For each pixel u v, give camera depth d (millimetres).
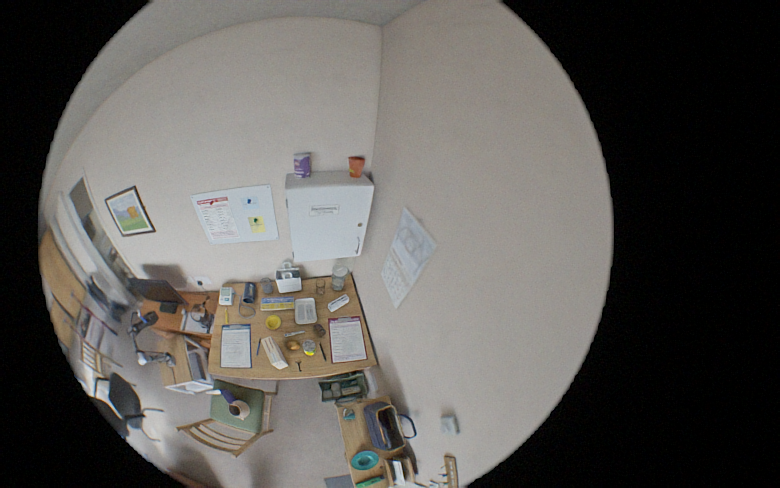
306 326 1074
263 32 383
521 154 158
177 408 697
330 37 447
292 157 803
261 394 854
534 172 138
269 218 993
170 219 863
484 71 153
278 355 737
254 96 584
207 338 1167
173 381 686
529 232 167
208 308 1224
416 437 337
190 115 550
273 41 426
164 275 1168
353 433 492
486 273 277
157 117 482
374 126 753
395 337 707
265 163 797
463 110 267
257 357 874
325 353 932
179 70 376
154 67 288
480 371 223
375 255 942
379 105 669
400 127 556
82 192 654
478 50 128
